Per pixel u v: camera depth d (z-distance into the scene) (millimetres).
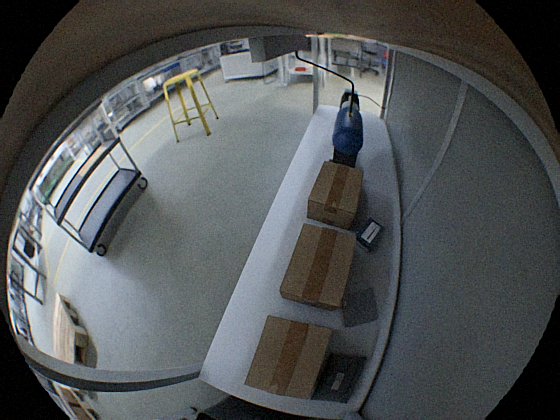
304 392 322
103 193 1121
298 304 589
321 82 2347
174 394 452
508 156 105
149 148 1682
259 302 605
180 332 669
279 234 752
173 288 802
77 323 567
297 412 340
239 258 879
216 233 970
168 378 283
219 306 748
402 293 543
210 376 438
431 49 172
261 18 194
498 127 116
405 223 705
